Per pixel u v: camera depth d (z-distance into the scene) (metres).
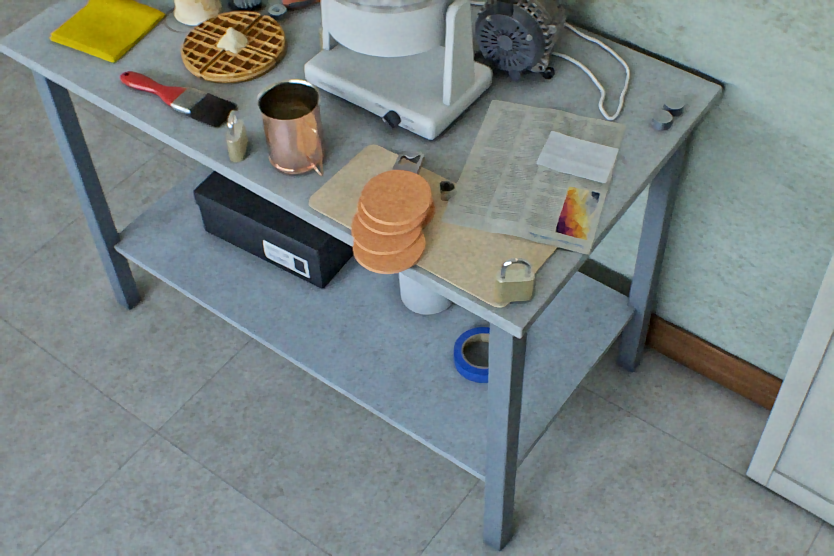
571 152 1.618
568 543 2.003
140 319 2.377
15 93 2.904
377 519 2.046
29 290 2.440
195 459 2.141
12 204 2.623
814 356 1.744
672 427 2.163
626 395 2.216
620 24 1.791
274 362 2.293
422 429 1.942
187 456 2.146
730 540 1.995
